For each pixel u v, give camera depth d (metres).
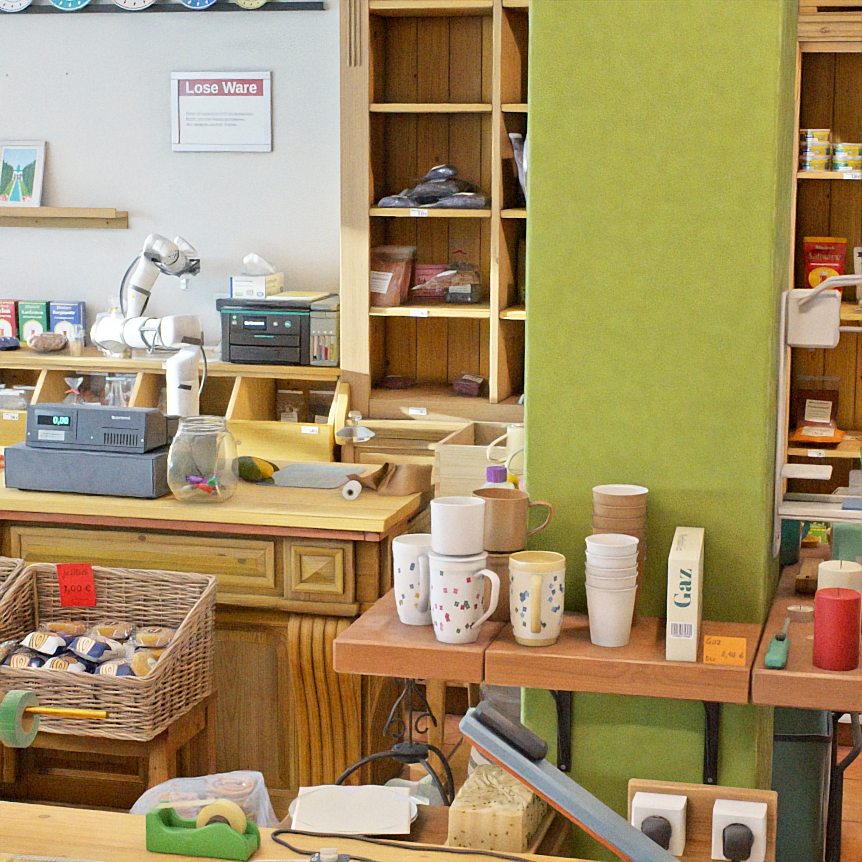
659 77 2.618
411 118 5.957
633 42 2.619
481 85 5.888
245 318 5.842
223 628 4.591
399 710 4.978
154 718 3.986
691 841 2.465
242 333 5.857
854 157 5.277
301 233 6.122
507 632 2.647
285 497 4.528
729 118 2.603
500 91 5.452
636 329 2.681
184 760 4.671
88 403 6.181
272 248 6.155
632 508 2.633
